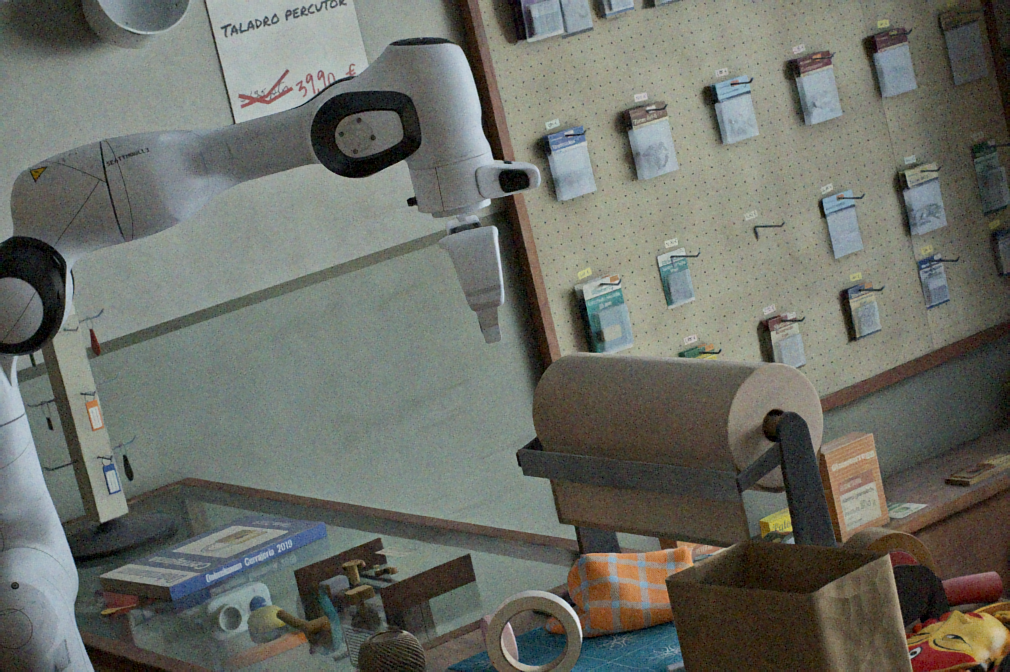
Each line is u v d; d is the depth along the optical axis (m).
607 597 3.232
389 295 4.977
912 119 5.644
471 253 2.674
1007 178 5.804
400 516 4.093
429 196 2.724
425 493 5.031
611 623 3.217
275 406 4.850
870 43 5.560
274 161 2.809
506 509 5.133
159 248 4.713
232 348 4.798
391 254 4.977
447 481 5.057
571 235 5.163
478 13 5.023
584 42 5.169
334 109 2.688
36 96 4.573
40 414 4.593
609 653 3.165
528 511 5.161
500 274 2.676
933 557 5.384
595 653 3.180
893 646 2.482
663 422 3.098
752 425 3.016
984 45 5.758
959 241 5.727
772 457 2.996
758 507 5.475
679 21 5.294
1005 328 5.800
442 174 2.711
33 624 2.671
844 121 5.538
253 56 4.802
